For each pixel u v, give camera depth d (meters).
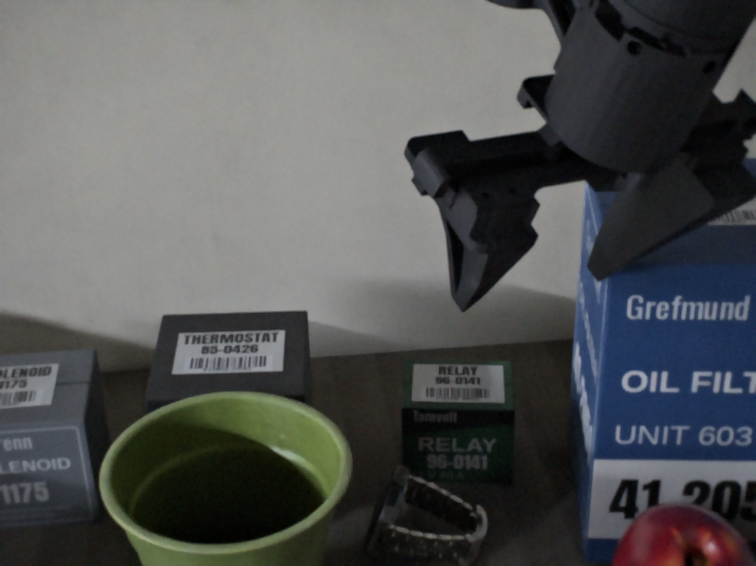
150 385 0.702
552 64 0.802
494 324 0.896
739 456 0.669
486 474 0.766
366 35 0.782
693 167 0.547
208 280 0.858
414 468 0.767
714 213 0.551
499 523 0.741
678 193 0.556
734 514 0.689
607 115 0.483
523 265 0.874
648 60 0.463
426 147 0.515
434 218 0.850
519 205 0.488
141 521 0.642
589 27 0.477
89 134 0.798
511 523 0.741
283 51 0.782
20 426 0.710
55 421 0.711
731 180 0.551
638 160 0.495
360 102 0.803
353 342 0.894
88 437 0.719
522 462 0.787
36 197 0.817
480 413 0.744
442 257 0.865
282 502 0.677
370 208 0.842
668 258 0.617
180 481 0.667
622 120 0.482
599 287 0.654
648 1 0.450
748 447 0.665
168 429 0.656
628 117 0.480
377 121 0.811
